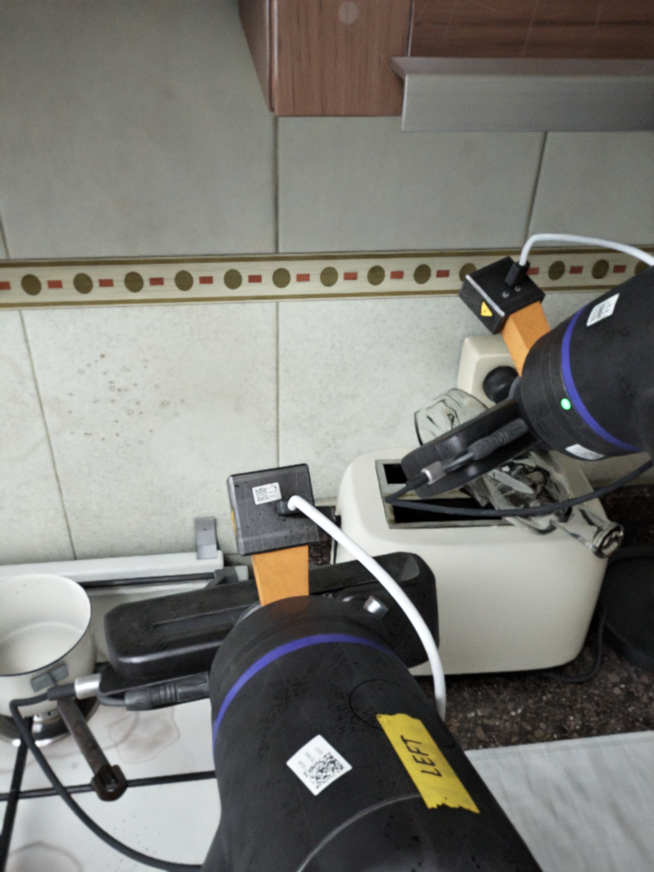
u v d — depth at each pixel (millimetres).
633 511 987
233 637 380
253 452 885
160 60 634
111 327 769
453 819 233
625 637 837
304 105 353
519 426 508
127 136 666
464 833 228
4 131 650
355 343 818
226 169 693
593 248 788
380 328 811
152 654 409
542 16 345
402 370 846
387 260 766
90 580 923
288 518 393
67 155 668
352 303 790
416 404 876
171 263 738
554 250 784
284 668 324
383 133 693
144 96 649
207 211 714
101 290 744
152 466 878
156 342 786
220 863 281
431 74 322
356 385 850
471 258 777
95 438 845
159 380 813
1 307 741
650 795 706
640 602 877
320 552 947
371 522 713
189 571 936
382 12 335
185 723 802
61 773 754
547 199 751
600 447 471
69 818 718
